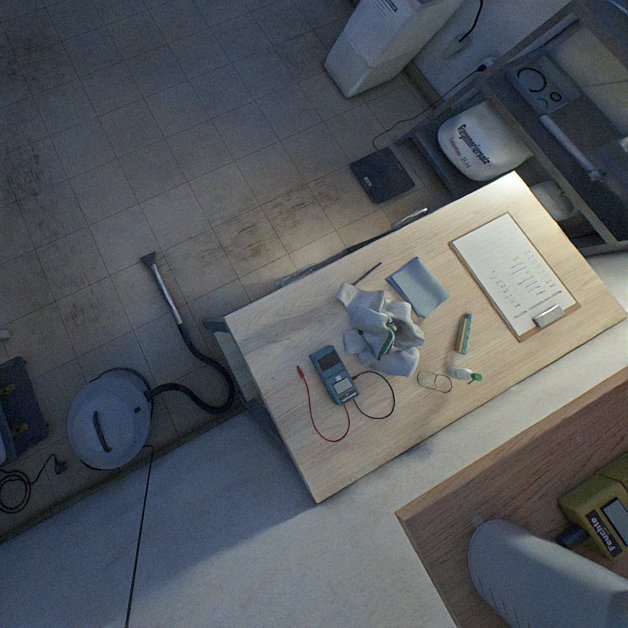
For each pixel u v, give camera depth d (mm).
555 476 410
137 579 809
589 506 381
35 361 1660
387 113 2045
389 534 609
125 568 870
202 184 1912
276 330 858
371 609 505
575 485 408
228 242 1826
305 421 804
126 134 1990
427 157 1839
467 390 826
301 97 2068
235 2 2255
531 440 421
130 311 1727
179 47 2156
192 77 2098
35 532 1357
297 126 2015
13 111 2022
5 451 1249
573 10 1117
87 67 2109
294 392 821
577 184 1322
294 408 811
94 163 1939
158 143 1977
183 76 2099
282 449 1065
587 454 417
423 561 394
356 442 794
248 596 624
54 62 2116
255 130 2006
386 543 595
